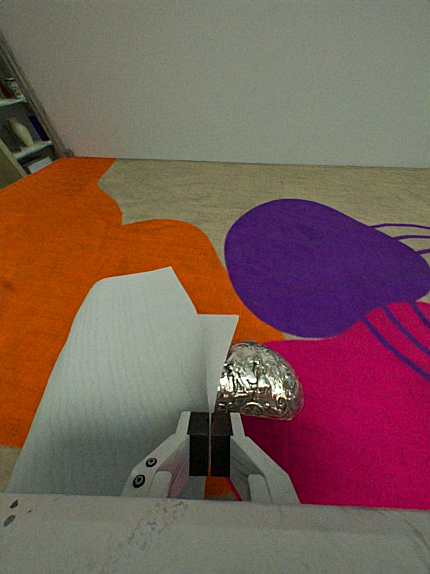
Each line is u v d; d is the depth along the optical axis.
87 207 0.358
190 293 0.222
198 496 0.109
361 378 0.159
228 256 0.258
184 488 0.111
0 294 0.233
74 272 0.251
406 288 0.213
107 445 0.114
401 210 0.308
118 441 0.115
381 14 0.275
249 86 0.358
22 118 2.025
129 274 0.245
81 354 0.146
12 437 0.144
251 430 0.141
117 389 0.129
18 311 0.216
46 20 0.349
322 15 0.285
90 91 0.417
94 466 0.109
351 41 0.297
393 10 0.270
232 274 0.237
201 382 0.104
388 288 0.214
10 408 0.156
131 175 0.442
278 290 0.219
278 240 0.275
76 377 0.135
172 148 0.471
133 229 0.307
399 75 0.313
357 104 0.347
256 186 0.382
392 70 0.310
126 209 0.347
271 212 0.321
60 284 0.239
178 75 0.367
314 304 0.205
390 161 0.401
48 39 0.368
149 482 0.055
